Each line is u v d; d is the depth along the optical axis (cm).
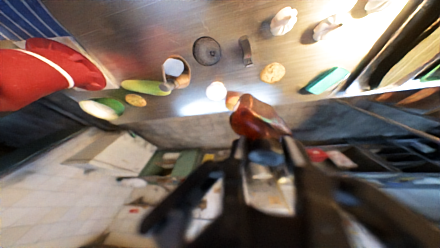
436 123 155.4
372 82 37.5
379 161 149.3
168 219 5.5
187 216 5.7
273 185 192.4
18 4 26.6
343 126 168.5
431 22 25.4
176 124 179.8
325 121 160.4
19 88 24.4
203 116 161.0
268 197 178.4
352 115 148.3
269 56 33.9
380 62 34.1
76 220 153.6
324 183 5.3
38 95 27.9
